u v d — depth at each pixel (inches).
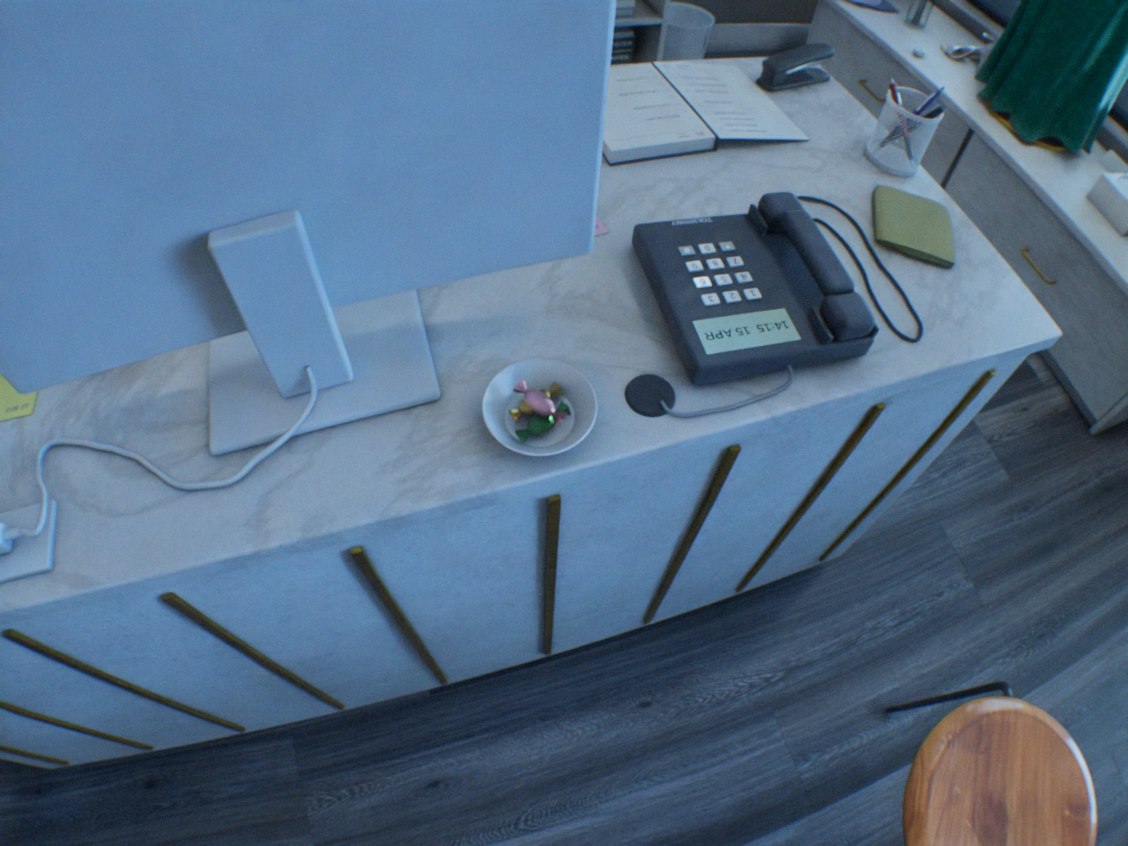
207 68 13.04
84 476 20.85
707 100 34.23
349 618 28.41
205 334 19.72
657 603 42.22
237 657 28.55
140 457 21.19
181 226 16.23
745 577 45.58
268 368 21.01
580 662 48.46
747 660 49.04
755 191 30.99
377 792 42.32
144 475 21.08
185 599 22.08
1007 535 55.67
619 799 43.17
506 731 45.39
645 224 27.06
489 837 41.26
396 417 22.97
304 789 41.88
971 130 69.86
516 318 25.65
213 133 14.46
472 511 23.34
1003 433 61.98
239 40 12.82
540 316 25.77
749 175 31.68
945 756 29.07
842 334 23.66
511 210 20.06
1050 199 60.13
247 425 21.90
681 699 47.26
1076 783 28.01
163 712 32.78
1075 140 62.10
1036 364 67.61
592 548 30.31
